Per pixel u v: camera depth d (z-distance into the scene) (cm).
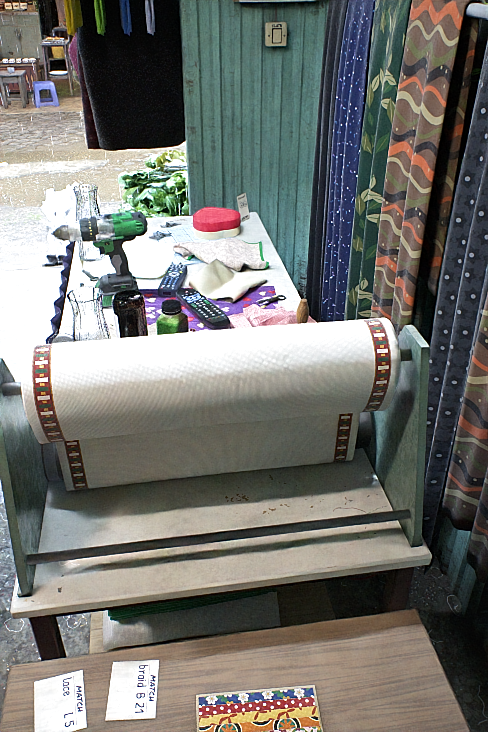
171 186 386.4
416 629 86.2
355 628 86.3
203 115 232.4
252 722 74.7
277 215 257.2
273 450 102.4
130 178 390.0
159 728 75.2
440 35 113.0
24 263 378.8
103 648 140.1
